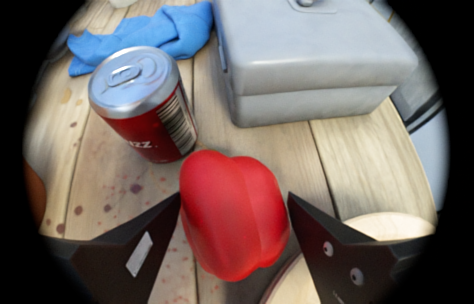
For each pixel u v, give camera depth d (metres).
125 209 0.168
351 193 0.178
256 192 0.112
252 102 0.164
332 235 0.074
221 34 0.174
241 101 0.162
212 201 0.101
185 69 0.245
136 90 0.113
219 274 0.105
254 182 0.114
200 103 0.221
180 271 0.148
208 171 0.108
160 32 0.235
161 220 0.095
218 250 0.098
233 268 0.098
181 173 0.115
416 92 1.067
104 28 0.294
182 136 0.160
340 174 0.186
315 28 0.145
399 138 0.206
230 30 0.141
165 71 0.120
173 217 0.109
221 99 0.224
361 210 0.171
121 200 0.172
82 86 0.234
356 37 0.143
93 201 0.170
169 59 0.125
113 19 0.306
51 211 0.163
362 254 0.057
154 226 0.088
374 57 0.134
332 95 0.172
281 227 0.109
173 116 0.134
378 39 0.145
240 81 0.140
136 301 0.072
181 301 0.138
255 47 0.131
